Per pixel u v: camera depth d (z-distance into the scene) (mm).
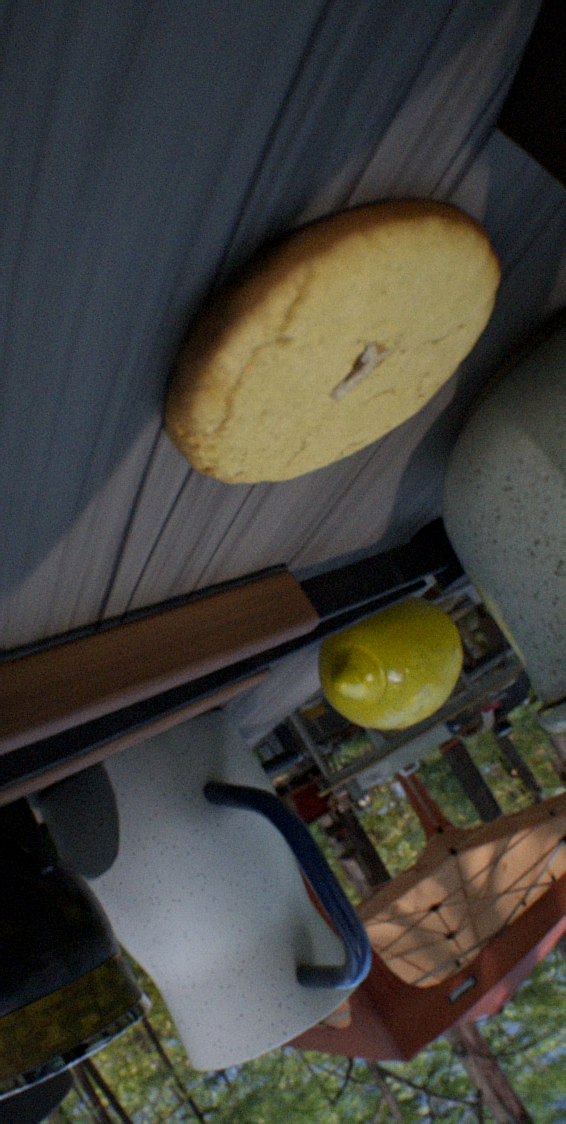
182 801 303
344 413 124
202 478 142
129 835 296
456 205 98
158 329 97
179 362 99
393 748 2989
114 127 65
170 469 133
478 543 168
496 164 99
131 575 165
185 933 289
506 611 169
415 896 6014
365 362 111
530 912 3183
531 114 84
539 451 145
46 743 202
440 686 294
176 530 157
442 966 2911
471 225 99
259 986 281
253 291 90
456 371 160
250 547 190
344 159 84
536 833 5493
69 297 83
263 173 80
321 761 3421
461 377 165
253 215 86
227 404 105
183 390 102
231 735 344
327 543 222
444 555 261
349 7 63
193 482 142
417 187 96
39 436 103
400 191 95
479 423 162
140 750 311
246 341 94
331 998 284
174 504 146
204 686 223
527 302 147
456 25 71
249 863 304
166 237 82
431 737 3095
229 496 156
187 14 56
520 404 149
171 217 80
